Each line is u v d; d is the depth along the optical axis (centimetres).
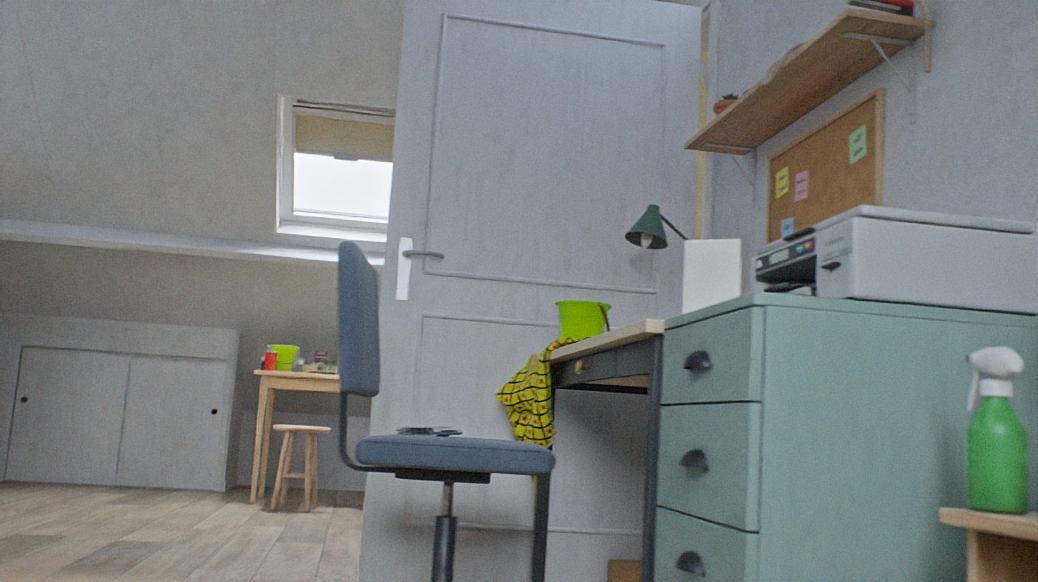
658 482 176.5
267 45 477.2
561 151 321.5
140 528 399.4
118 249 562.0
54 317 595.3
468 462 203.9
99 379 597.4
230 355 610.6
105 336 600.4
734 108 254.9
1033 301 149.3
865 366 142.0
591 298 317.1
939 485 141.6
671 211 326.3
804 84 234.9
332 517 488.4
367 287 220.8
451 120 315.6
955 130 189.1
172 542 364.1
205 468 603.5
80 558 314.3
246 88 493.3
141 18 463.3
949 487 141.8
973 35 185.8
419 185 310.9
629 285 320.2
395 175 309.8
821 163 242.6
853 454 139.9
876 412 141.3
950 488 141.8
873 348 142.6
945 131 192.4
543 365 269.7
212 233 558.0
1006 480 116.4
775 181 269.7
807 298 141.7
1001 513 116.4
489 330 309.3
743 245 291.8
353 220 570.1
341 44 479.3
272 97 497.9
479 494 302.1
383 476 297.3
